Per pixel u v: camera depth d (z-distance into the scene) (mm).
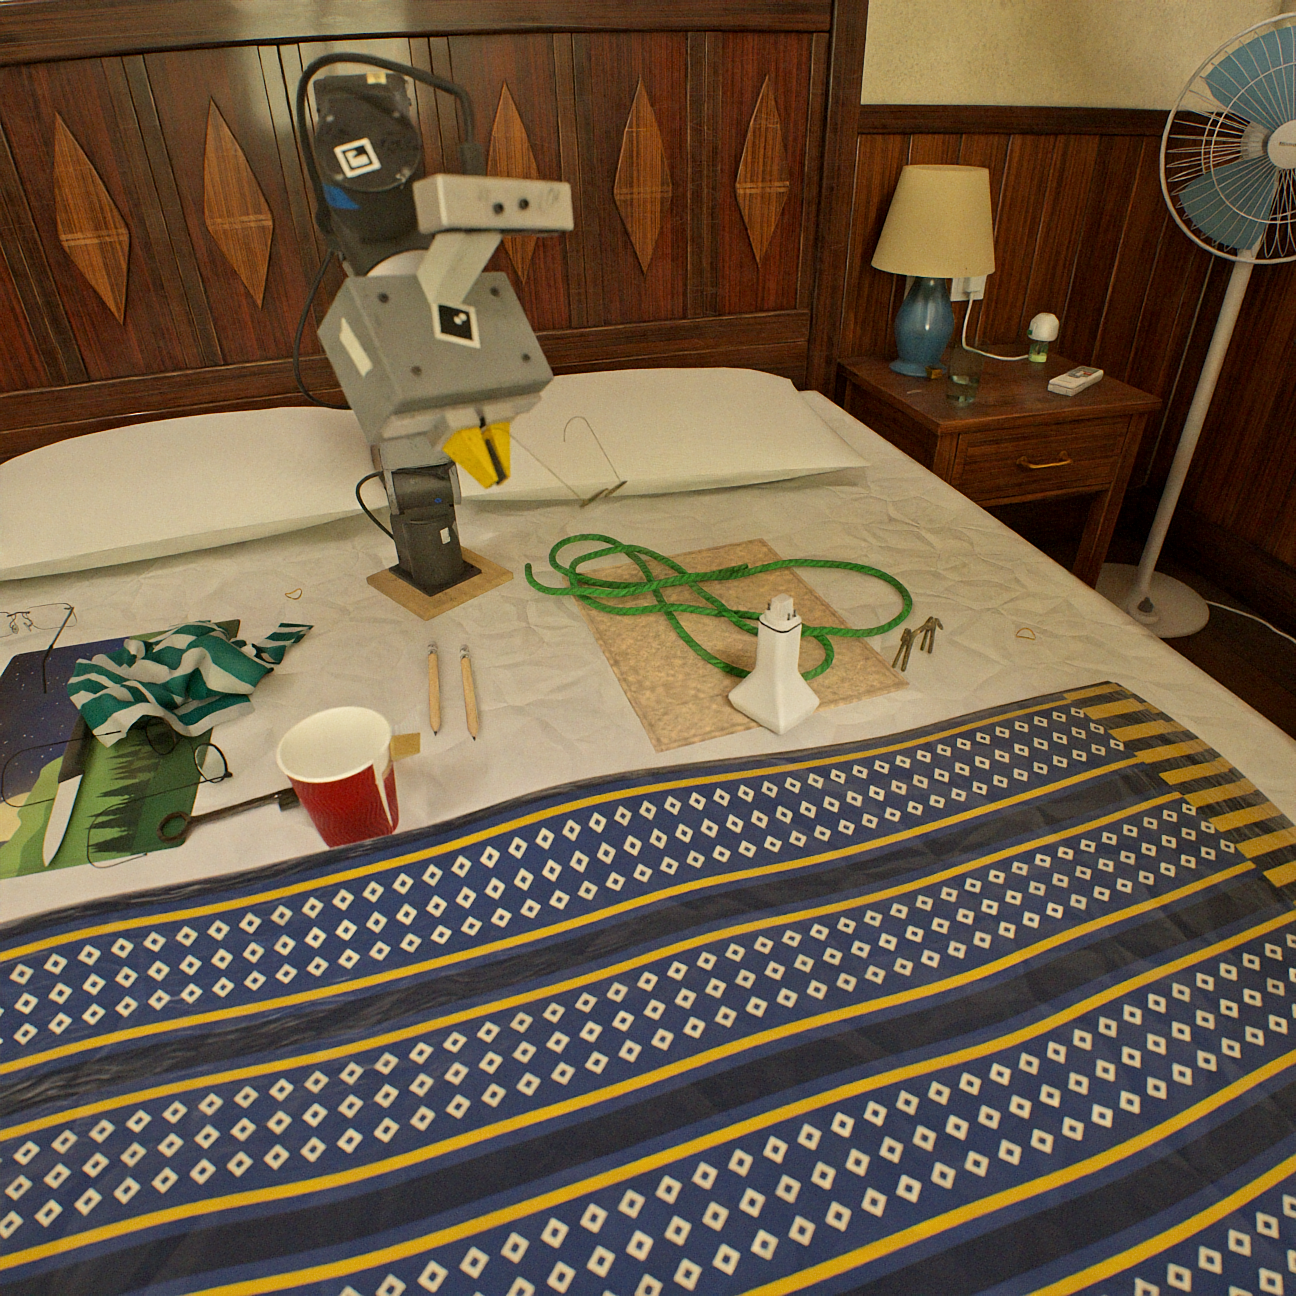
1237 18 1556
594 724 801
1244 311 1793
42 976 528
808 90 1376
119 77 1115
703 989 552
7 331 1253
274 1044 521
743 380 1321
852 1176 451
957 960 565
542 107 1291
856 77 1367
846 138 1418
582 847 636
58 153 1142
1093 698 799
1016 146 1590
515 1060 513
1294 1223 414
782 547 1092
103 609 1001
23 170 1147
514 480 1129
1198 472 1995
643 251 1447
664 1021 534
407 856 593
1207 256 1838
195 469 1074
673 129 1359
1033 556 1059
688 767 701
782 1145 467
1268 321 1741
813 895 615
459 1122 481
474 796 724
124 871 656
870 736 778
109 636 950
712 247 1475
